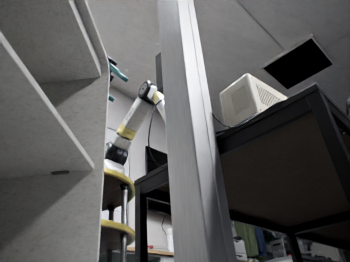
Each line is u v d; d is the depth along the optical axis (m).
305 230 1.658
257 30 2.931
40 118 0.470
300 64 3.321
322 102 0.676
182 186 0.735
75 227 0.566
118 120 3.288
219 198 0.728
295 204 1.390
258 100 0.848
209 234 0.644
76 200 0.594
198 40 1.052
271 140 0.877
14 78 0.394
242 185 1.149
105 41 2.906
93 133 0.676
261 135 0.770
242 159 0.965
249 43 3.061
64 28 0.638
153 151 3.339
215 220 0.680
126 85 3.445
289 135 0.860
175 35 0.999
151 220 3.005
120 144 1.613
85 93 0.741
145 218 1.003
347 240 2.172
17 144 0.527
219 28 2.878
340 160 0.607
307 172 1.091
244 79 0.891
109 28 2.785
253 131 0.786
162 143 3.655
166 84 0.937
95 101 0.725
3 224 0.581
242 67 3.342
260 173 1.068
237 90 0.903
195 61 0.963
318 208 1.469
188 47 0.971
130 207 2.890
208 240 0.634
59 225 0.570
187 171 0.740
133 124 1.599
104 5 2.587
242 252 3.113
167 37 1.032
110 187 1.451
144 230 0.978
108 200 1.590
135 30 2.825
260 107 0.835
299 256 1.656
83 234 0.558
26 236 0.564
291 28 2.942
